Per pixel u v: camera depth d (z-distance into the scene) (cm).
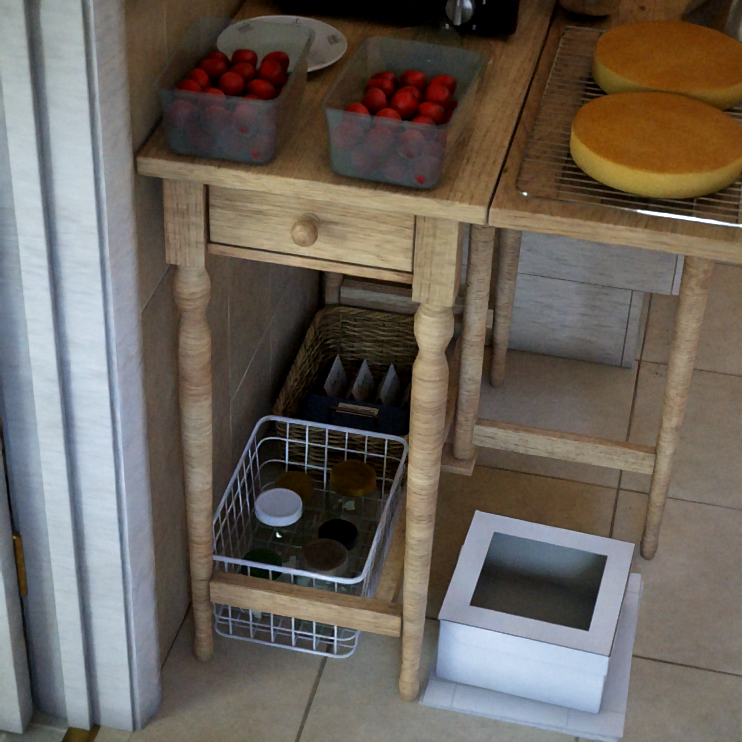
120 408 178.0
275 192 168.7
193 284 181.6
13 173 161.4
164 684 213.4
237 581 208.1
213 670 215.7
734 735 209.8
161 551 206.6
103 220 164.4
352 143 166.9
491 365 264.9
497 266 254.7
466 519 240.9
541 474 249.6
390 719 210.0
